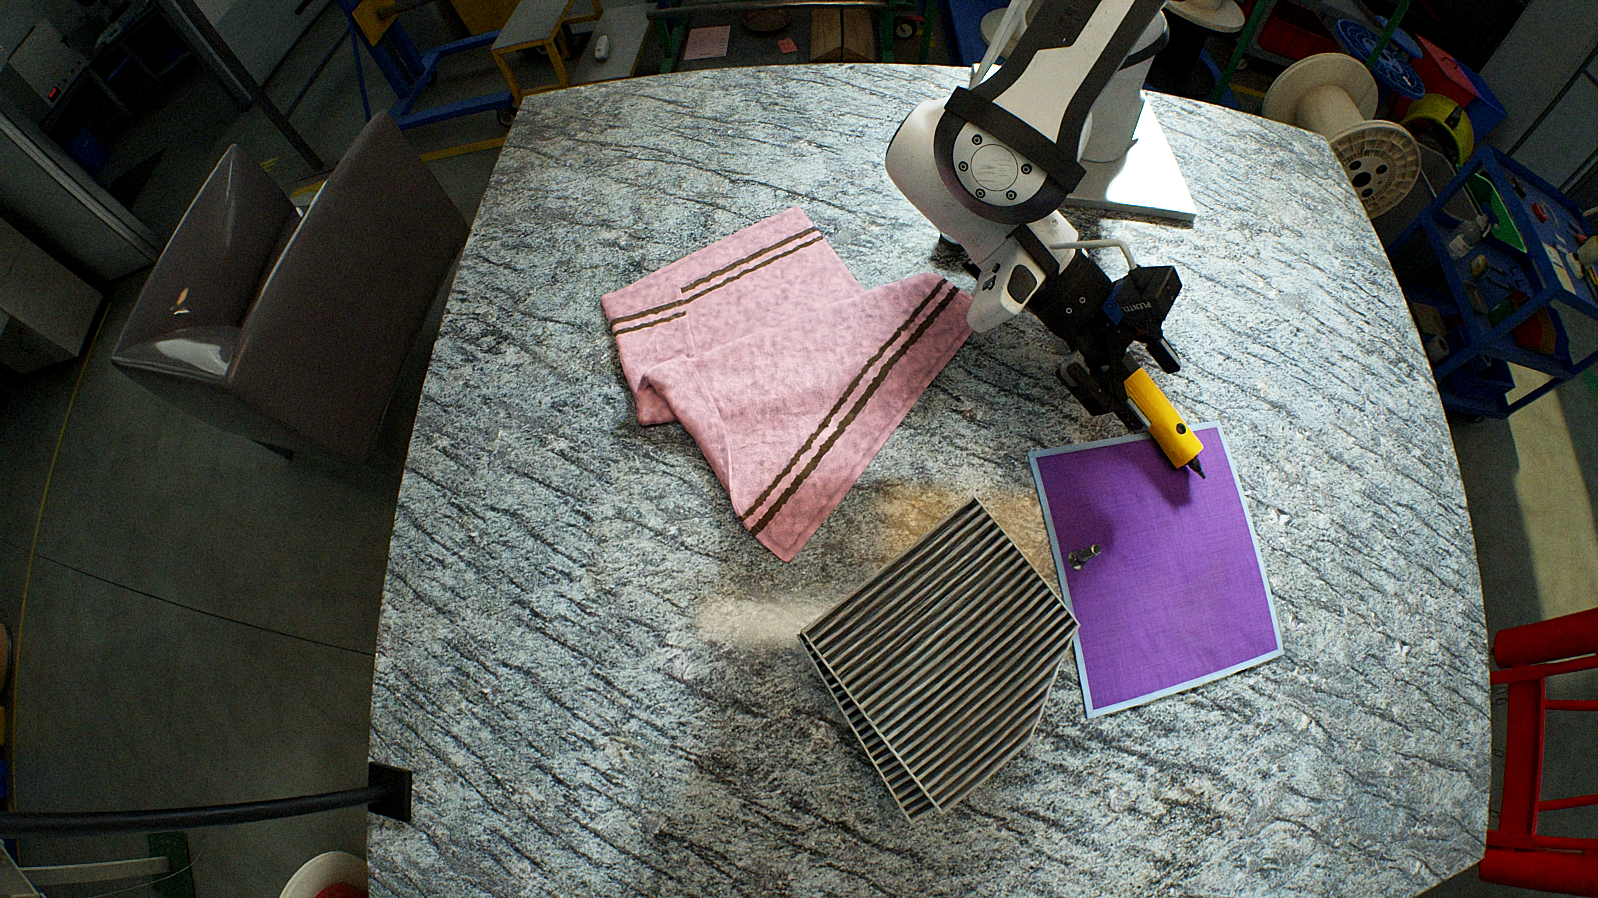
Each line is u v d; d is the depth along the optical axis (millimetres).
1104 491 611
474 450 681
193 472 1610
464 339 733
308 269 936
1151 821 504
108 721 1327
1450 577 534
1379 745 487
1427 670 503
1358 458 599
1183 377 650
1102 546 593
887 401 656
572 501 652
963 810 528
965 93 342
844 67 850
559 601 619
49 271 1600
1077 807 518
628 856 533
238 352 828
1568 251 691
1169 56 1574
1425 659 508
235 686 1358
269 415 922
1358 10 1459
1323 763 494
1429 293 1348
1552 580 1115
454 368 721
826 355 672
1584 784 828
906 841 523
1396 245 1194
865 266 721
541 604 619
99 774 1259
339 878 1026
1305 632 544
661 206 775
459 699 591
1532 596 1118
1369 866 440
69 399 1875
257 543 1498
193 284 1024
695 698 580
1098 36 275
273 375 909
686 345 693
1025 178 347
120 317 1987
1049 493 615
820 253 726
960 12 1795
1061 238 462
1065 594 581
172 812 272
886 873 515
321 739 1304
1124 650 558
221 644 1402
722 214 762
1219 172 753
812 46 1760
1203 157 763
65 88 2089
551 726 578
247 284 1177
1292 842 471
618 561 628
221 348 872
